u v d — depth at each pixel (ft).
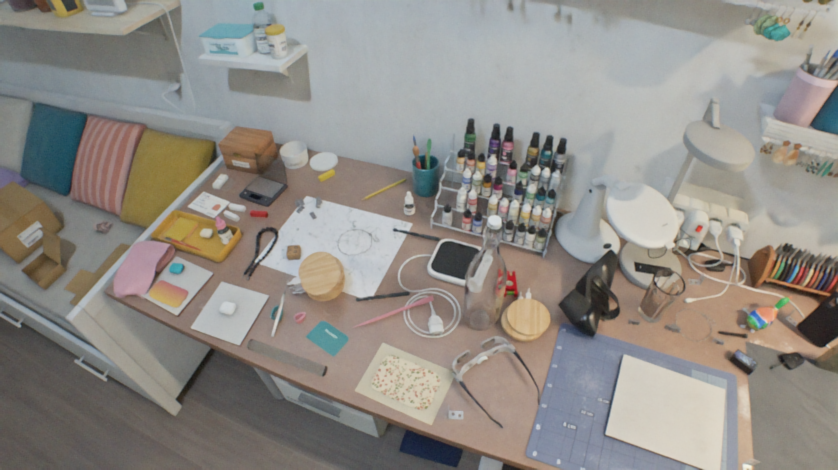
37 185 6.288
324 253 3.620
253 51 3.906
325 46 3.927
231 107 4.951
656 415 2.817
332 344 3.296
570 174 3.981
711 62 2.808
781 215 3.379
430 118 4.112
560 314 3.439
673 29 2.763
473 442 2.796
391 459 4.996
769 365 3.037
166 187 5.196
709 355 3.134
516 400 2.982
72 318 3.597
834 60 2.260
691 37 2.749
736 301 3.455
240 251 3.935
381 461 4.981
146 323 4.542
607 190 3.945
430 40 3.538
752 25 2.284
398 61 3.789
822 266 3.262
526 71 3.435
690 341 3.225
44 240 5.028
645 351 3.178
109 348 4.079
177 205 4.587
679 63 2.910
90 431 5.100
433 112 4.052
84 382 5.566
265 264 3.825
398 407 2.968
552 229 4.050
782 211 3.350
